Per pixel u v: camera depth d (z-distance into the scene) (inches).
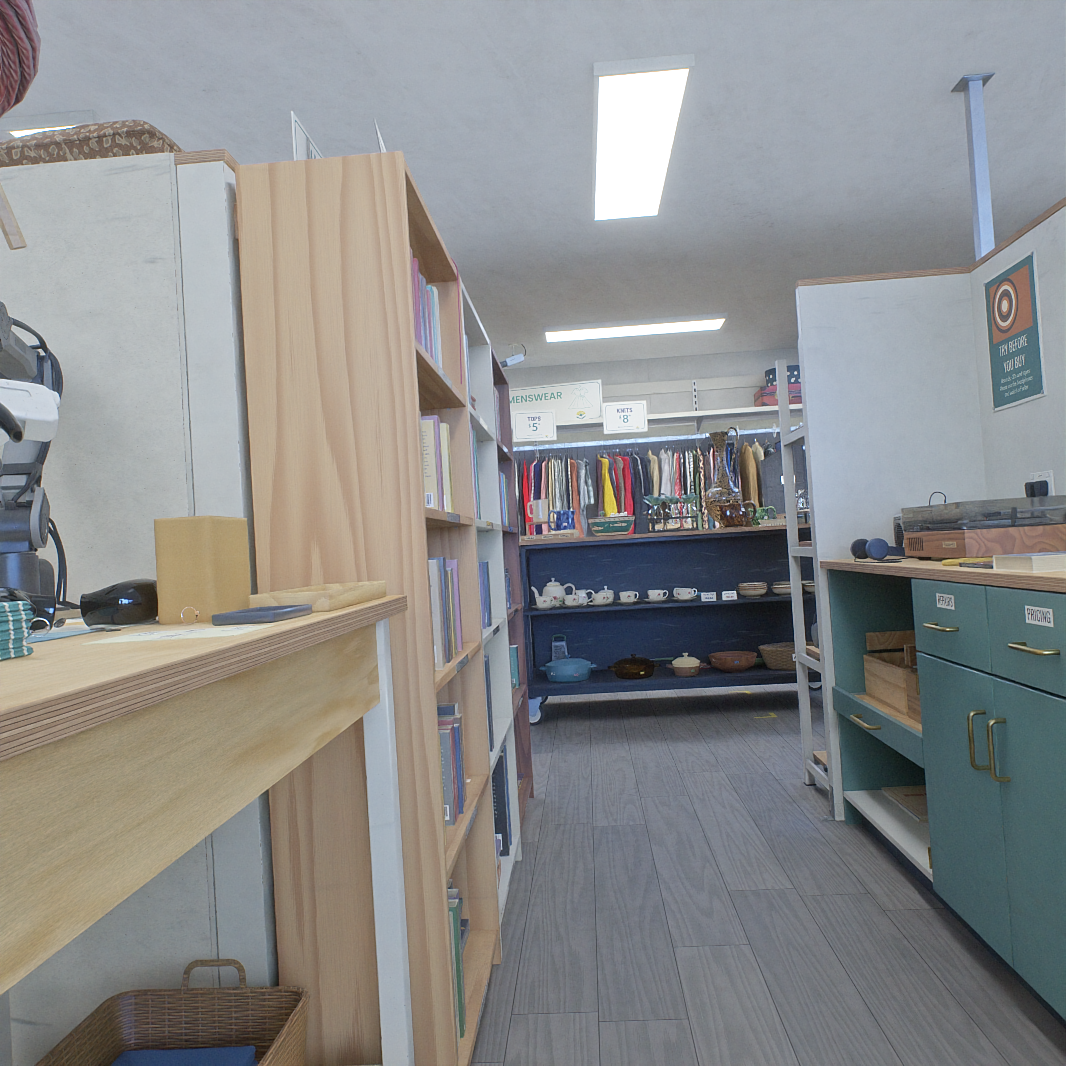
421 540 55.44
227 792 29.48
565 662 186.90
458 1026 61.95
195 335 56.49
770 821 114.75
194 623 38.58
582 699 213.73
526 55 100.64
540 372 274.31
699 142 125.56
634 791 132.38
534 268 177.65
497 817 98.98
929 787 80.70
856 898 89.28
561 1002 72.53
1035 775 60.95
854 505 114.06
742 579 199.96
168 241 56.76
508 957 81.11
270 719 33.79
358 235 56.07
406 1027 50.92
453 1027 54.71
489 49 98.97
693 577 200.63
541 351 253.45
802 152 131.01
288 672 36.13
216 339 56.40
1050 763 58.82
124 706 20.72
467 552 80.83
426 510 56.98
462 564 80.83
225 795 29.30
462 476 81.00
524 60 101.65
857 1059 62.25
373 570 55.58
